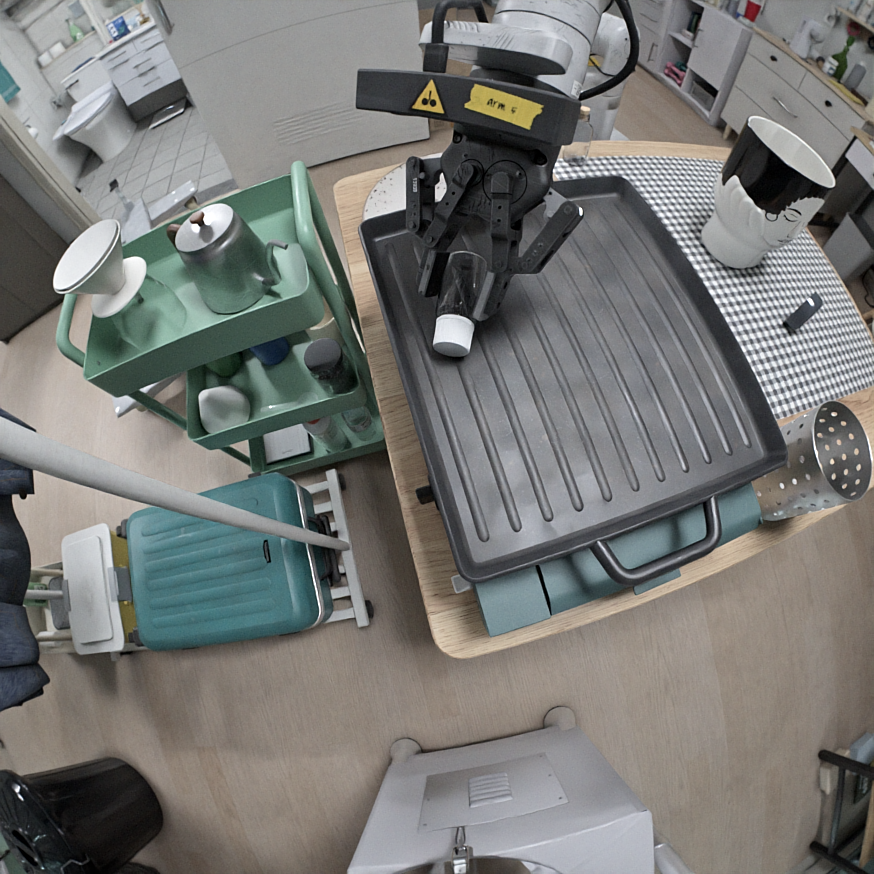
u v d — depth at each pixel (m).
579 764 0.651
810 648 0.915
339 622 1.075
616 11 1.880
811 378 0.417
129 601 0.893
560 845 0.434
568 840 0.435
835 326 0.435
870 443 0.385
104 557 0.880
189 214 0.541
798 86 0.827
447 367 0.318
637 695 0.958
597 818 0.459
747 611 0.981
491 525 0.285
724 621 0.983
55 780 0.647
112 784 0.812
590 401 0.303
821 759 0.767
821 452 0.336
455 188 0.248
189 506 0.387
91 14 0.951
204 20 0.745
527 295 0.331
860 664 0.857
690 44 1.280
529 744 0.807
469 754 0.826
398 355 0.302
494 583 0.307
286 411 0.749
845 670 0.865
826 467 0.330
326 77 1.155
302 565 0.847
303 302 0.483
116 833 0.667
